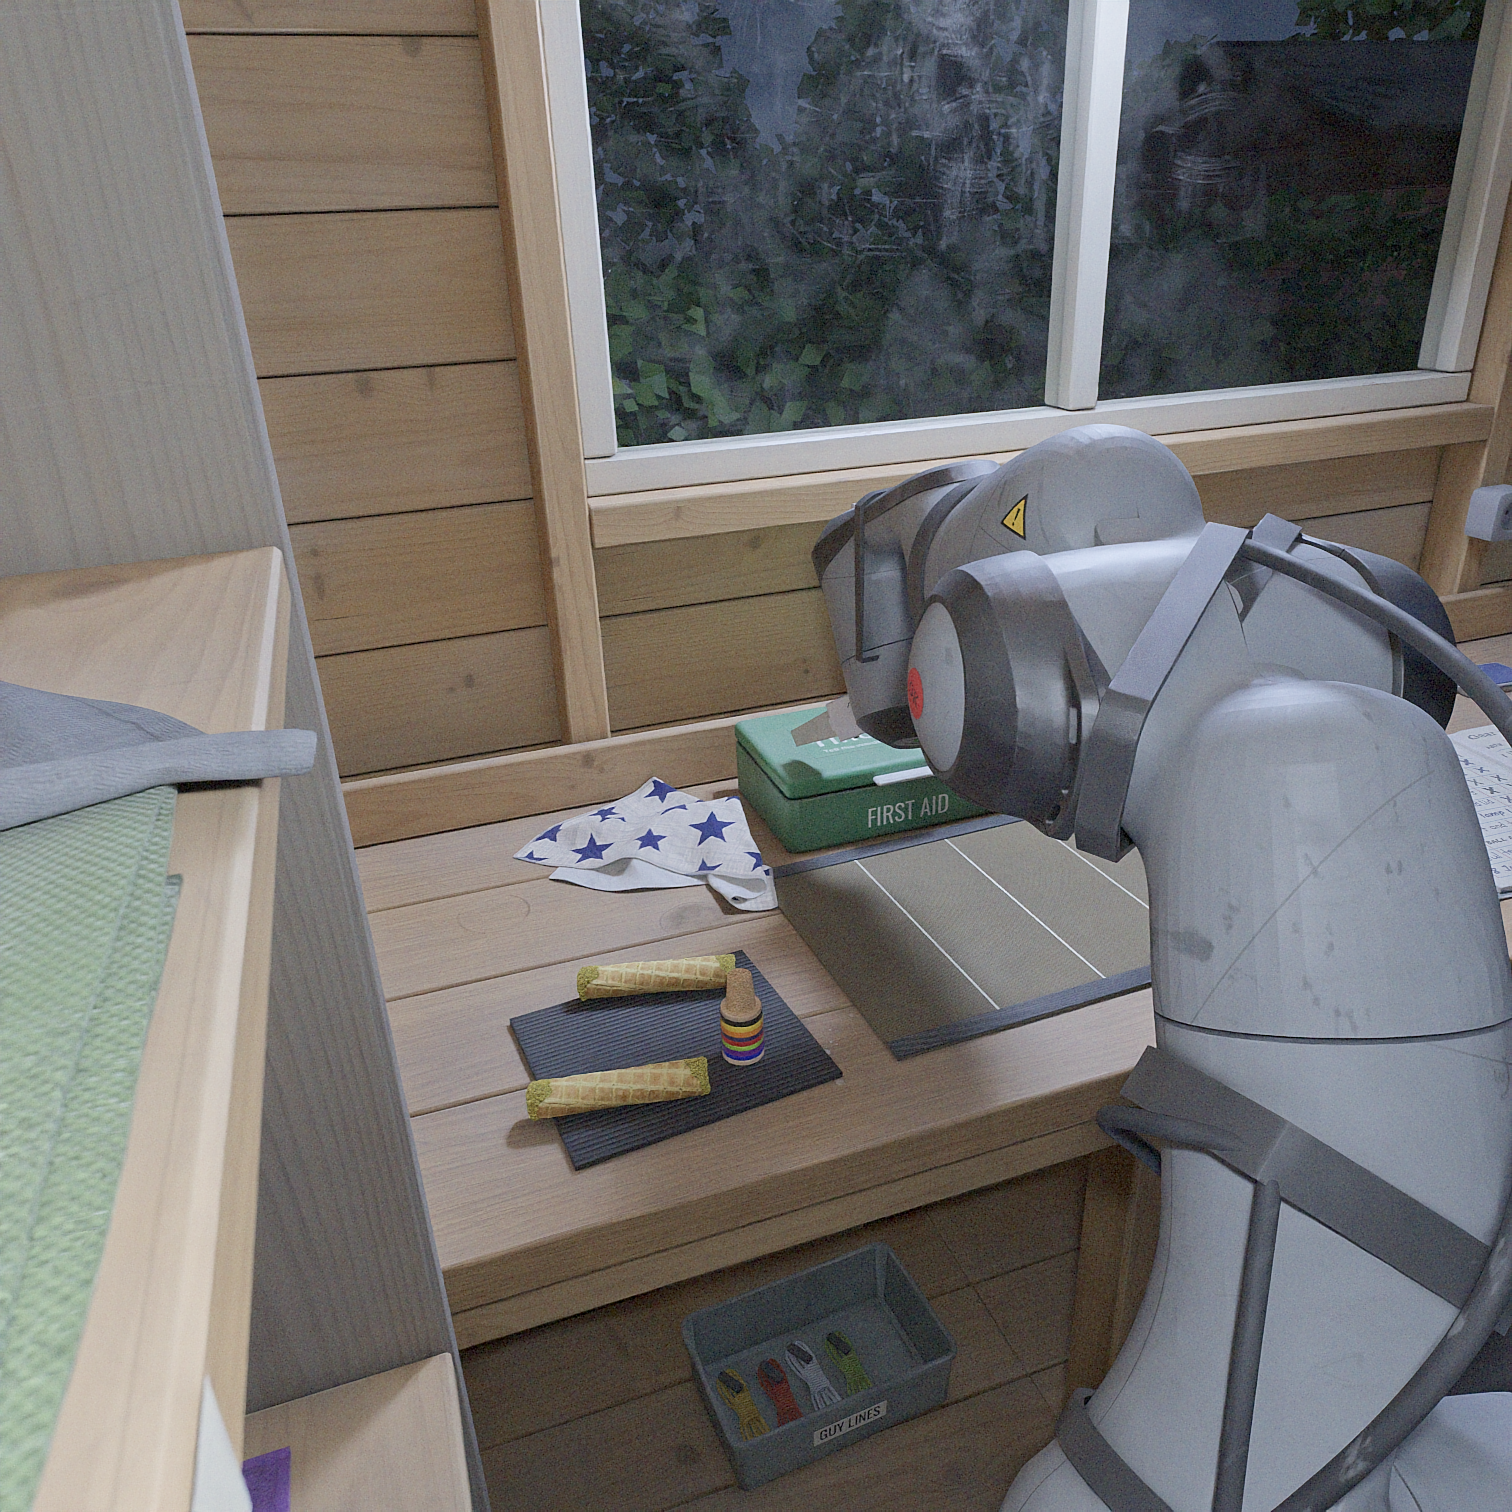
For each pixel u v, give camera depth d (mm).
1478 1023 344
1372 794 350
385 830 1206
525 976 987
